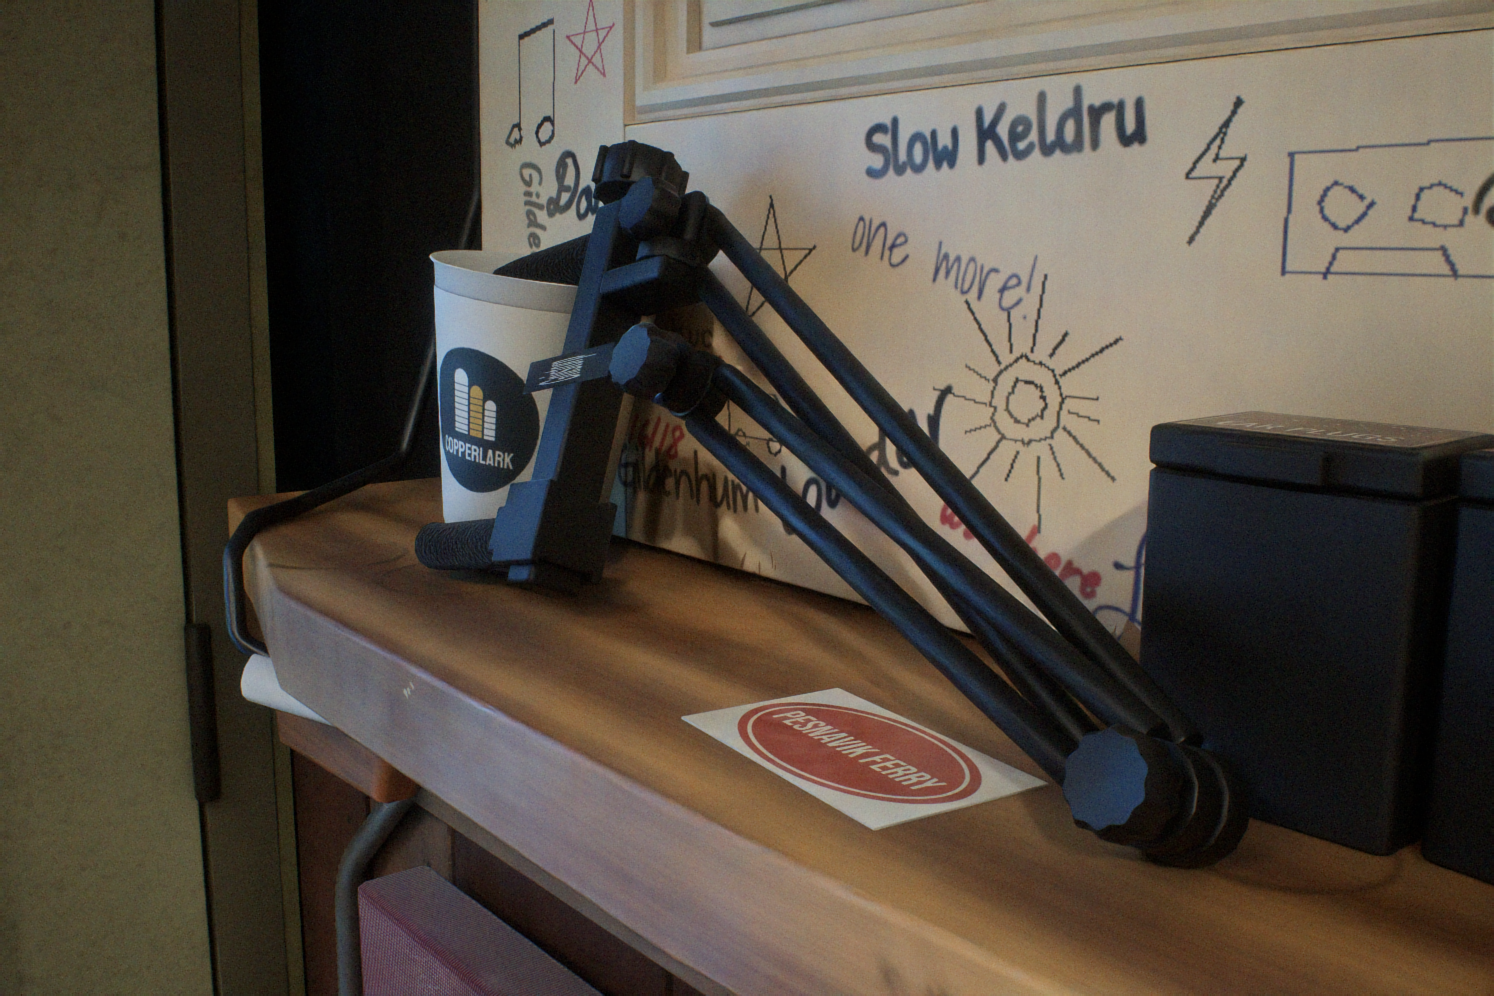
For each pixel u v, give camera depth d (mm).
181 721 757
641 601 491
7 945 711
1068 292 397
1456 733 269
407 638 440
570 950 571
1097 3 390
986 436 426
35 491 693
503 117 629
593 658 420
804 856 281
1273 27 342
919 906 259
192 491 742
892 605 332
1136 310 380
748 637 445
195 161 720
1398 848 282
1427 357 319
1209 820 261
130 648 734
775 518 508
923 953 252
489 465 511
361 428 892
